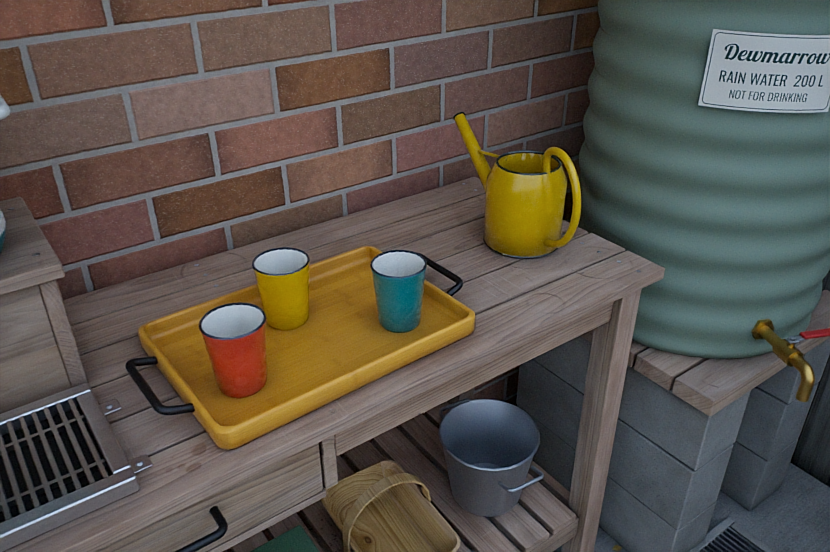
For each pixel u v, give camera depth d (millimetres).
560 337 1160
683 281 1324
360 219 1354
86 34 998
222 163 1201
